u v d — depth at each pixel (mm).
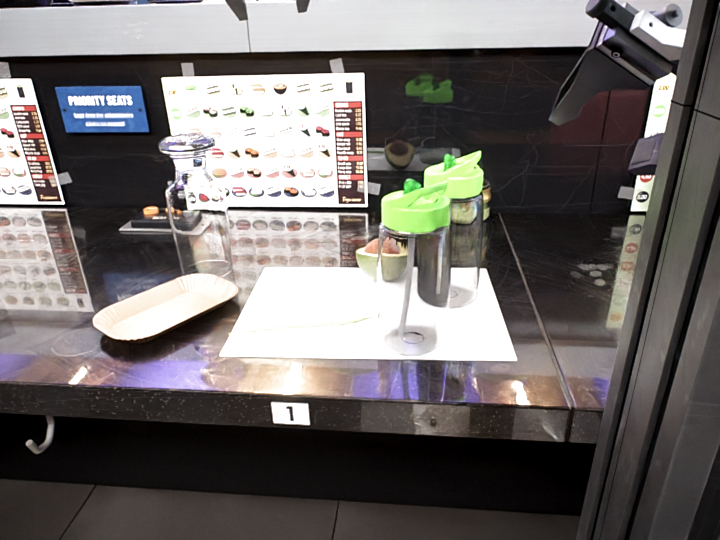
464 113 870
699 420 147
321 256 772
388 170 923
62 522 1241
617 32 279
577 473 1175
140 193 986
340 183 931
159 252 798
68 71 903
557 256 754
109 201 999
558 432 481
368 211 941
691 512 160
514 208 930
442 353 546
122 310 624
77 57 891
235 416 510
